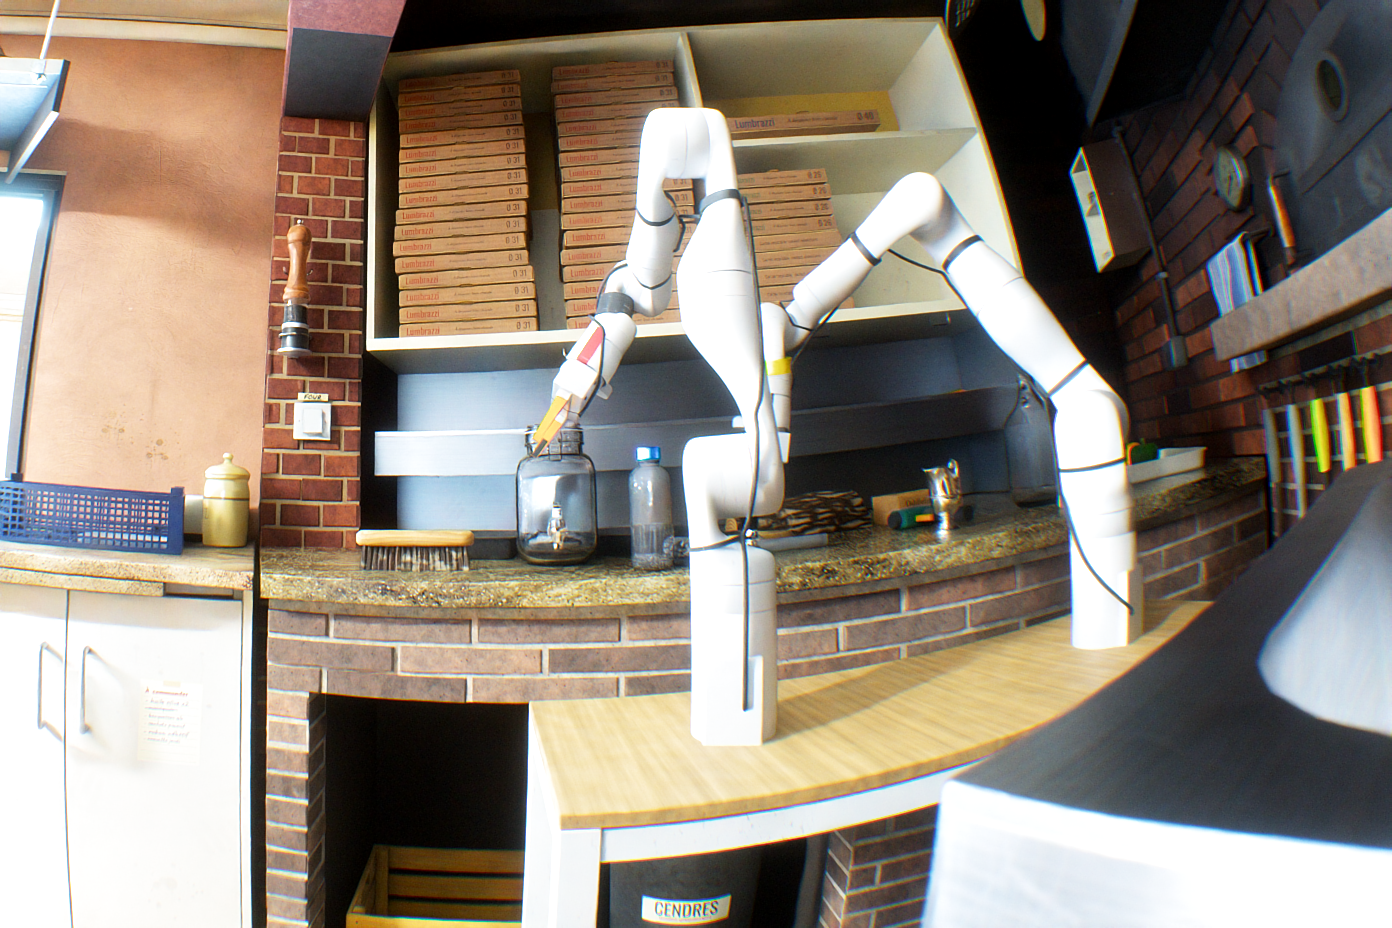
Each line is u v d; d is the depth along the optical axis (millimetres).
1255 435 691
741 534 638
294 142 1873
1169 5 675
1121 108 962
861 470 1659
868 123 1608
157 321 1844
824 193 1614
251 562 1179
